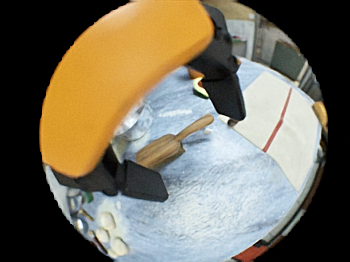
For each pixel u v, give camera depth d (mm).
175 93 409
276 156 184
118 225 205
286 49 714
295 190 117
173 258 122
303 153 143
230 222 154
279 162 174
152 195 53
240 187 190
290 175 143
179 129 316
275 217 111
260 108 260
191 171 246
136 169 63
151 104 424
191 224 178
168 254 133
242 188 187
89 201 266
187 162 260
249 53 1006
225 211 173
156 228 188
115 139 401
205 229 162
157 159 225
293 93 230
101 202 267
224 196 192
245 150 226
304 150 144
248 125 251
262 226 115
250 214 147
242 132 248
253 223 130
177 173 254
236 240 120
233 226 145
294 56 655
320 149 389
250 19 444
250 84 319
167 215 203
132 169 59
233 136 253
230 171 216
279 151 186
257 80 317
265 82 300
